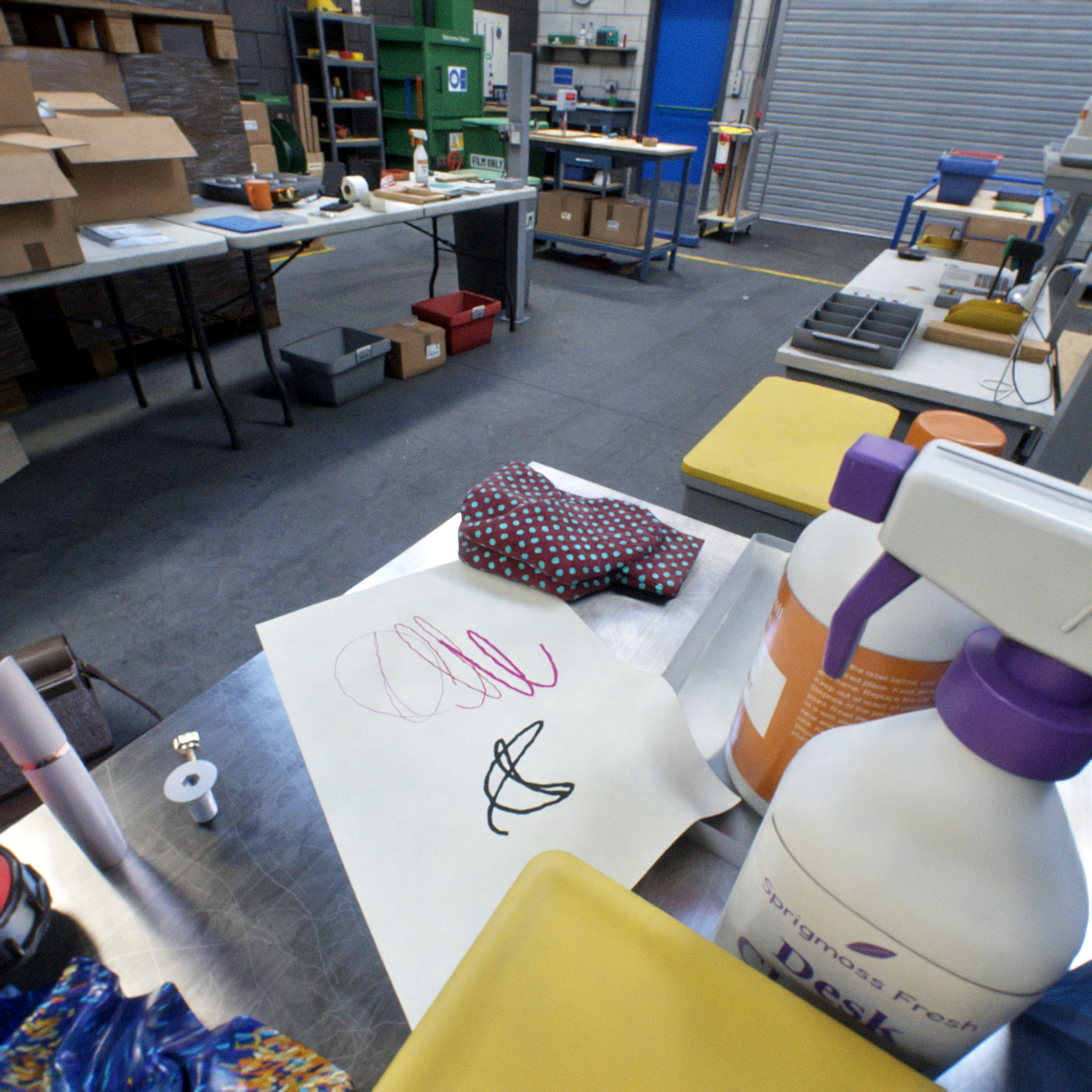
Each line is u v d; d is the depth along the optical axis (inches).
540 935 8.42
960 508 5.42
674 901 12.81
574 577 19.32
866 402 52.04
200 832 13.38
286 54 212.55
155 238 78.07
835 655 7.04
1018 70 228.86
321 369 105.54
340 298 161.54
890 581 6.29
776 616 12.36
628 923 8.57
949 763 6.50
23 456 89.82
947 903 6.69
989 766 6.20
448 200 114.57
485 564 20.31
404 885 12.73
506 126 131.19
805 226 286.68
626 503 22.52
